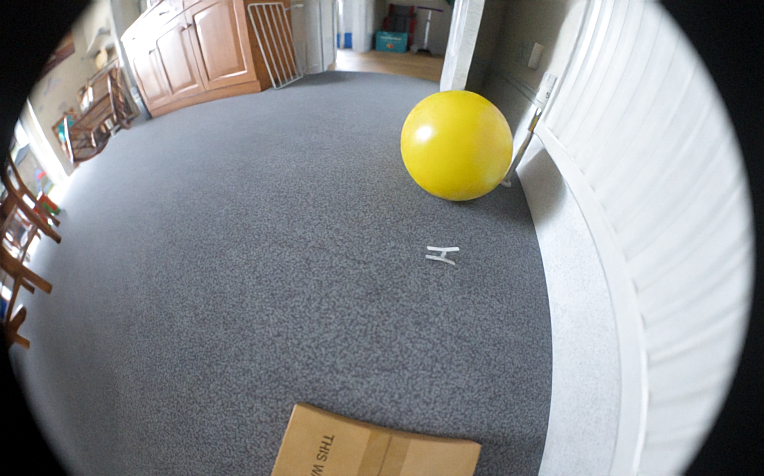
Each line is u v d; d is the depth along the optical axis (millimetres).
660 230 77
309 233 355
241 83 797
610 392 118
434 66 1378
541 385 226
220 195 406
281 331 266
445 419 212
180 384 201
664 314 63
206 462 146
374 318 284
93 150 1062
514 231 382
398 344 266
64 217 386
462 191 319
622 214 124
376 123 593
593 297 199
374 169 457
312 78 956
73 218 377
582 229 244
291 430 173
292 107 680
